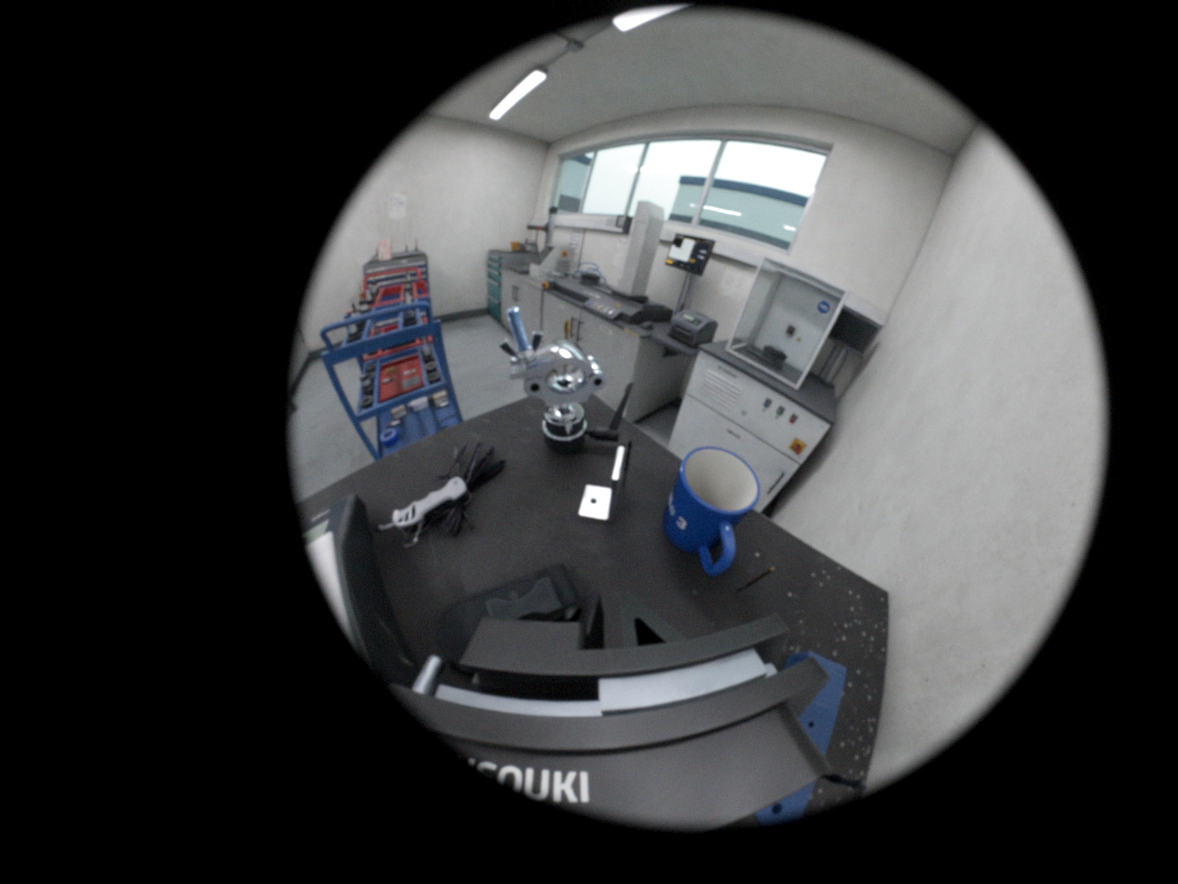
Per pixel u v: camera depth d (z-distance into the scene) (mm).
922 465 351
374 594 59
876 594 238
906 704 95
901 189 771
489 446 247
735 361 1120
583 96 900
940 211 649
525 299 1896
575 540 208
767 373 1138
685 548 231
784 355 1246
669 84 788
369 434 787
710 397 1226
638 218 1230
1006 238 201
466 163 1195
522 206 2169
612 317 1371
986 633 81
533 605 127
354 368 993
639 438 359
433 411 1032
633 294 1509
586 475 275
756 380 1058
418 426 907
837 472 810
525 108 919
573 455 291
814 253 1233
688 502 195
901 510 346
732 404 1177
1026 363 159
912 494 339
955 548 185
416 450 188
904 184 745
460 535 156
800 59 383
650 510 267
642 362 1473
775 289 1307
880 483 477
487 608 112
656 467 324
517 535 185
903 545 287
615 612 167
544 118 1162
